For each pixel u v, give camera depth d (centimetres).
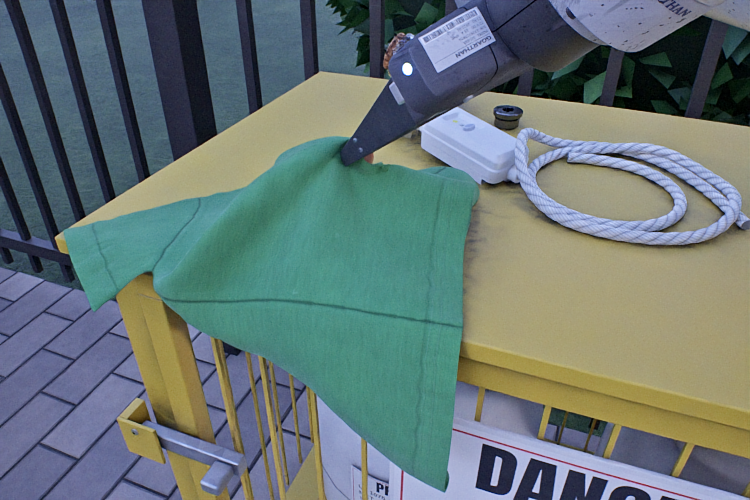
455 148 52.5
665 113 133.2
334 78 77.5
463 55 24.9
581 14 21.6
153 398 56.5
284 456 89.1
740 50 118.9
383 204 40.8
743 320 36.2
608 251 42.8
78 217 123.9
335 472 70.8
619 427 37.2
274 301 37.3
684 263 41.5
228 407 52.7
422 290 36.6
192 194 49.9
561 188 51.2
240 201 37.5
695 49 132.8
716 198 48.3
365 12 188.6
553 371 33.4
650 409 34.6
